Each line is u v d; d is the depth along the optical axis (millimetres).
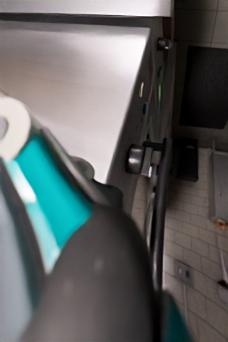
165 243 2114
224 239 2101
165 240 2130
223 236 2116
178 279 1934
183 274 1949
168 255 2052
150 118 473
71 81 286
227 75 1669
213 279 1940
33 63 325
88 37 366
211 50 1523
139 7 336
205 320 1826
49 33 390
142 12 341
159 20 523
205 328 1807
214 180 2213
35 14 466
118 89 268
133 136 281
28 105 257
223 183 2195
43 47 357
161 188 302
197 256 2033
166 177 316
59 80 290
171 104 1781
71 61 320
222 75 1683
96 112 242
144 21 404
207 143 2751
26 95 271
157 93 595
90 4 355
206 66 1648
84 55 328
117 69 297
